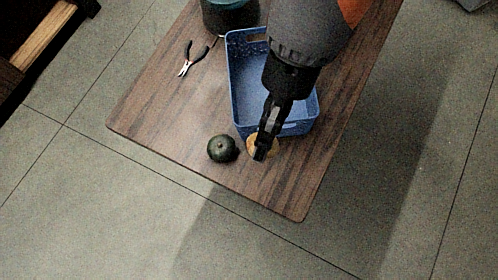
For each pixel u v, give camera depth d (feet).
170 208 5.037
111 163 5.365
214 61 3.002
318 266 4.604
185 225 4.931
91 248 4.915
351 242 4.683
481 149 5.016
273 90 1.381
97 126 5.621
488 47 5.609
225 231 4.858
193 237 4.861
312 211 4.869
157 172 5.255
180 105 2.868
